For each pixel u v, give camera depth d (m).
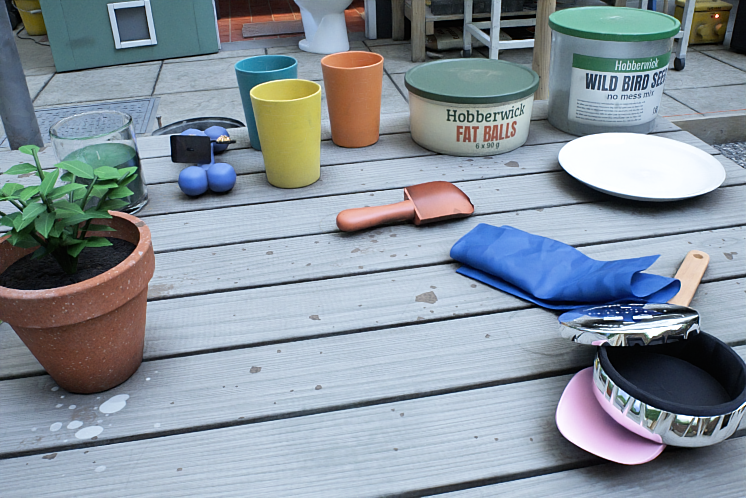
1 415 0.444
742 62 3.635
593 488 0.381
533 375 0.467
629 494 0.376
